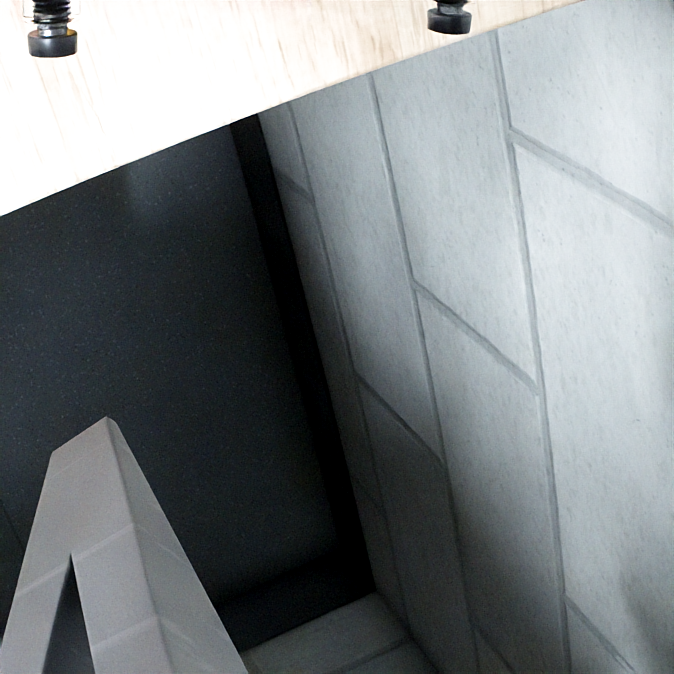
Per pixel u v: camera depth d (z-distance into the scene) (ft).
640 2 1.769
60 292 4.411
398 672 5.021
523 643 3.780
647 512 2.589
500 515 3.486
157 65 1.125
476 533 3.759
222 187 4.381
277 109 3.708
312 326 4.480
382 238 3.381
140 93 1.137
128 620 0.416
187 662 0.399
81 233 4.302
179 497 5.138
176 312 4.625
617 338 2.376
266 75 1.168
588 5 1.907
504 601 3.783
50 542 0.474
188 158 4.269
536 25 2.093
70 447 0.494
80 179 1.170
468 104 2.505
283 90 1.183
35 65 1.086
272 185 4.092
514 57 2.226
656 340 2.234
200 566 5.393
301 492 5.347
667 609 2.696
